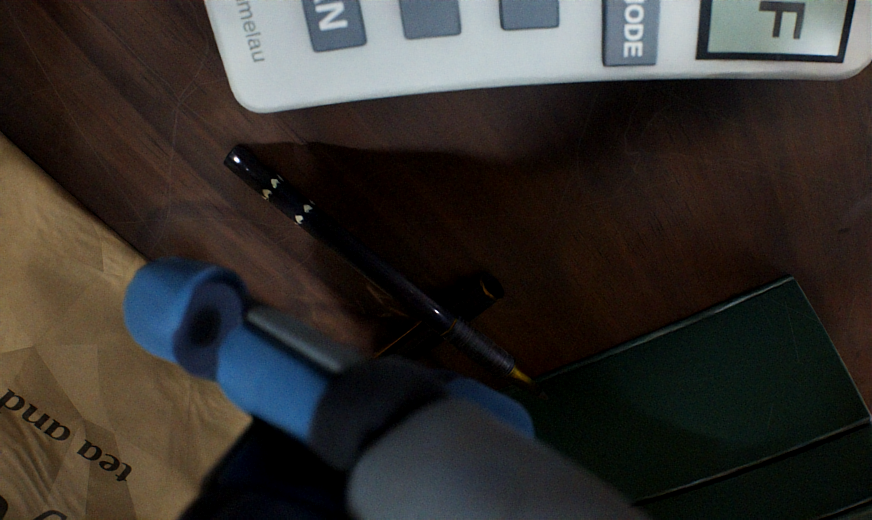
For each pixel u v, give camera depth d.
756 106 0.127
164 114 0.137
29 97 0.132
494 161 0.143
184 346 0.069
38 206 0.142
